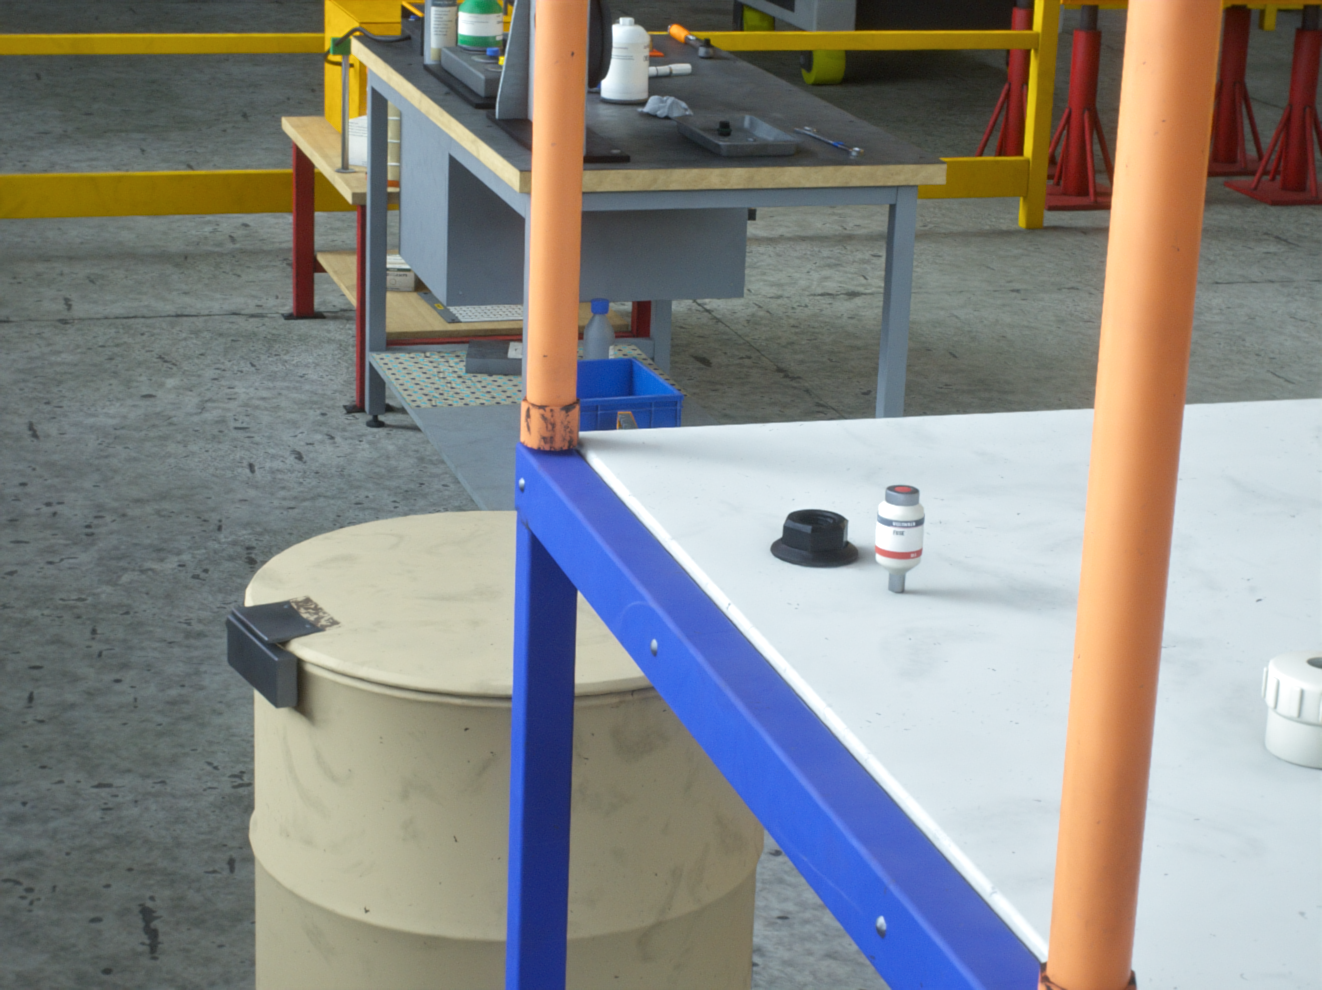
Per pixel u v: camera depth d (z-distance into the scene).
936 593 1.337
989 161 8.730
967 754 1.147
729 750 1.217
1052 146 9.231
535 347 1.531
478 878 2.774
